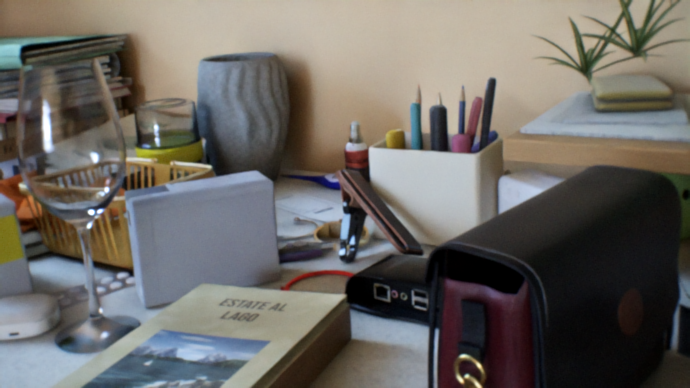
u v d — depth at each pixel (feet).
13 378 1.998
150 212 2.311
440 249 1.436
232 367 1.732
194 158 3.376
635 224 1.606
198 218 2.370
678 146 2.154
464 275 1.562
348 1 3.532
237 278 2.456
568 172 3.190
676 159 2.121
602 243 1.497
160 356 1.831
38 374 2.010
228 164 3.554
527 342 1.379
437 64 3.379
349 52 3.590
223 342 1.867
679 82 2.896
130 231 2.402
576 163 2.265
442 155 2.622
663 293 1.728
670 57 2.892
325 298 2.057
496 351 1.411
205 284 2.242
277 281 2.502
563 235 1.456
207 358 1.793
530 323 1.372
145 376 1.742
